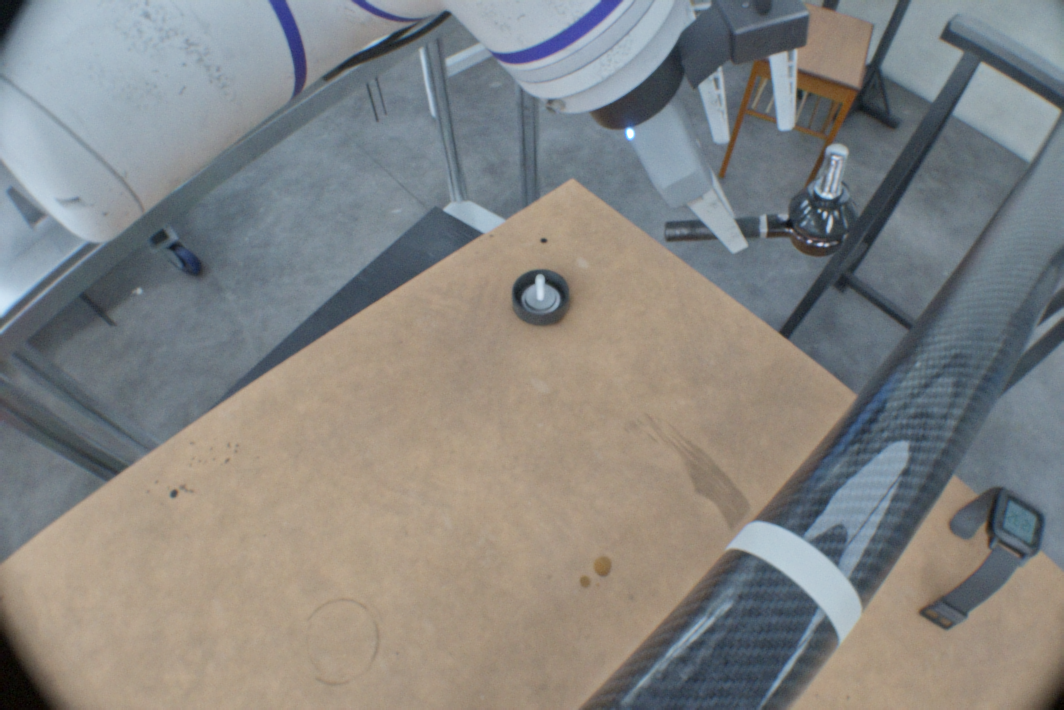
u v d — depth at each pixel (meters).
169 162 0.212
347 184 2.006
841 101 1.597
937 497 0.351
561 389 0.517
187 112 0.207
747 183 2.017
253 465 0.474
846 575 0.306
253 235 1.867
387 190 1.987
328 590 0.418
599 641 0.401
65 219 0.206
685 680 0.279
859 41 1.697
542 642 0.400
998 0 1.881
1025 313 0.415
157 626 0.396
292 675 0.383
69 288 0.592
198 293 1.728
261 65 0.227
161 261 1.806
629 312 0.566
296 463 0.475
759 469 0.475
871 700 0.373
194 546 0.433
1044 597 0.404
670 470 0.474
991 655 0.383
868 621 0.404
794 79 0.398
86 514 0.443
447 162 1.615
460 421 0.499
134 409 1.497
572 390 0.517
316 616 0.407
